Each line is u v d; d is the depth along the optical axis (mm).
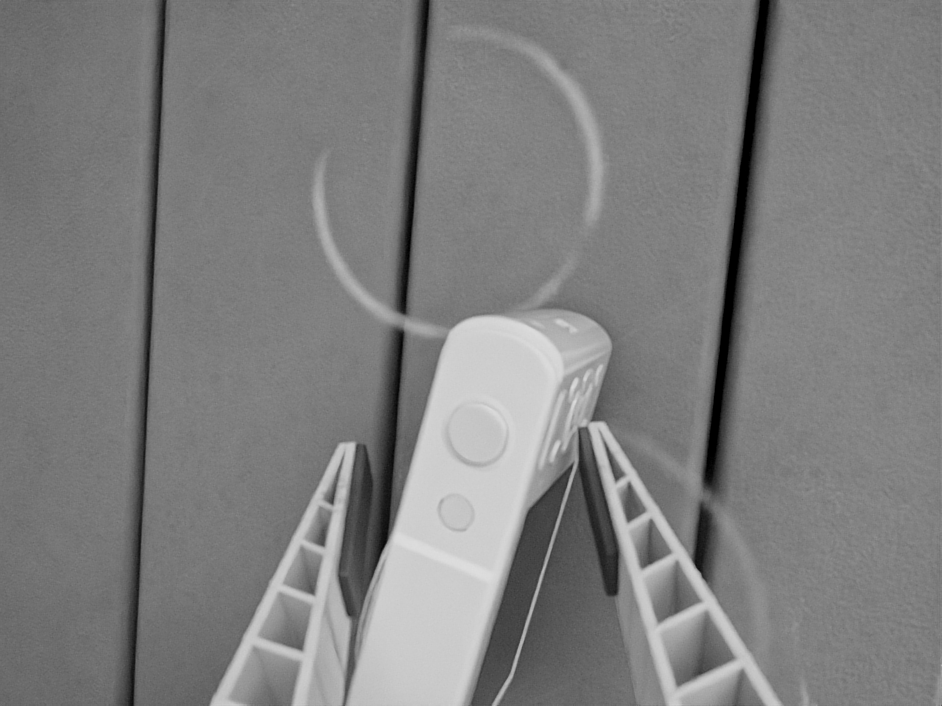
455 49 179
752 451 163
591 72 169
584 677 178
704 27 161
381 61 185
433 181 182
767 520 163
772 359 161
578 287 173
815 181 156
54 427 225
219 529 208
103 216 215
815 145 155
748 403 163
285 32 193
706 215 163
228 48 198
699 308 165
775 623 164
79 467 223
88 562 224
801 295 158
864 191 153
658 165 166
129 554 221
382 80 185
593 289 172
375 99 186
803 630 162
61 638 229
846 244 155
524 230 176
